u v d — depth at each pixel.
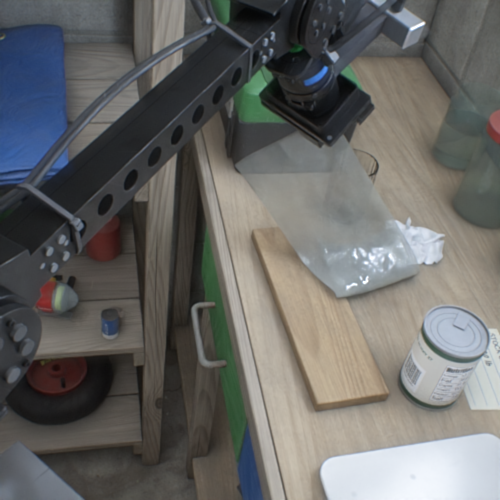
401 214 1.084
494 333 0.927
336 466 0.741
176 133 0.512
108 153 0.452
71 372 1.669
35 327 0.387
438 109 1.322
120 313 1.419
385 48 1.438
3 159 1.007
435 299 0.961
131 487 1.661
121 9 1.282
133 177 0.481
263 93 0.776
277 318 0.903
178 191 1.618
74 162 0.445
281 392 0.822
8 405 1.644
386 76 1.389
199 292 1.887
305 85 0.684
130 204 1.621
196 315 1.024
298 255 0.966
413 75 1.405
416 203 1.109
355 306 0.934
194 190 1.555
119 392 1.704
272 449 0.768
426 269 1.002
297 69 0.655
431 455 0.764
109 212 0.454
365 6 0.727
